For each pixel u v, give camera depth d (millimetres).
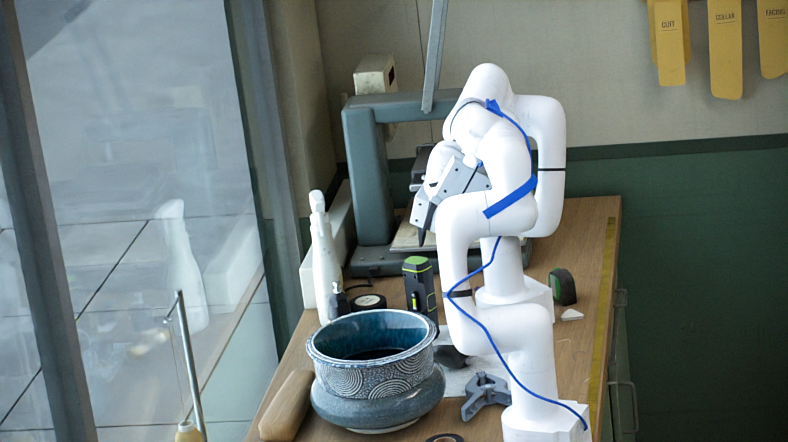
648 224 4602
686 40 4393
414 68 4541
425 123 4587
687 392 4748
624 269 4652
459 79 4535
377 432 3523
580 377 3651
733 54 4386
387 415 3461
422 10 4487
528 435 3304
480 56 4508
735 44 4376
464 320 3256
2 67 2689
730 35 4370
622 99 4498
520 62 4500
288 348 3940
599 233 4342
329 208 4428
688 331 4688
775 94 4443
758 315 4648
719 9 4351
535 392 3297
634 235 4617
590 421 3472
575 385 3621
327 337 3592
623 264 4648
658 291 4661
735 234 4581
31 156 2733
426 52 4523
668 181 4556
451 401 3619
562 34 4461
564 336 3836
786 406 4725
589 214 4462
